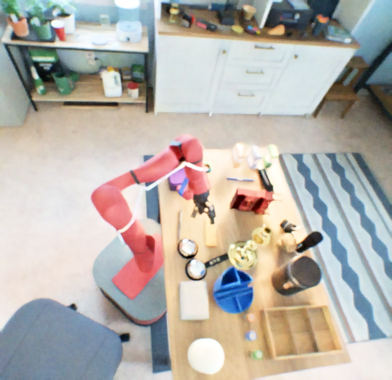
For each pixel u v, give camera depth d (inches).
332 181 90.78
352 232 80.50
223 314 35.78
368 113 115.76
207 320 35.10
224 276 38.32
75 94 89.37
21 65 86.55
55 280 62.07
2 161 77.61
